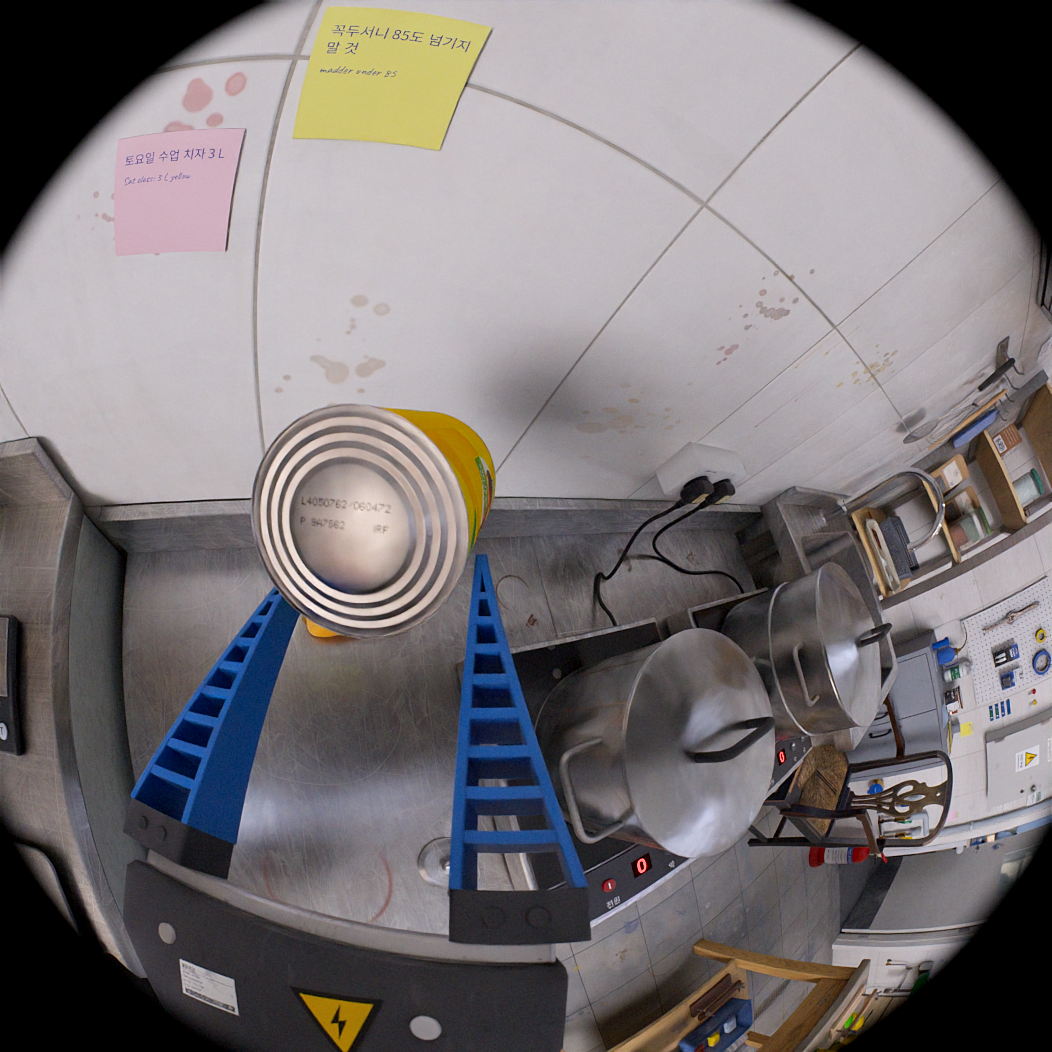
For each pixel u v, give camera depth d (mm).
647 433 455
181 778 69
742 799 297
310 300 199
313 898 282
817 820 1032
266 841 292
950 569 802
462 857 65
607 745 304
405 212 167
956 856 1105
